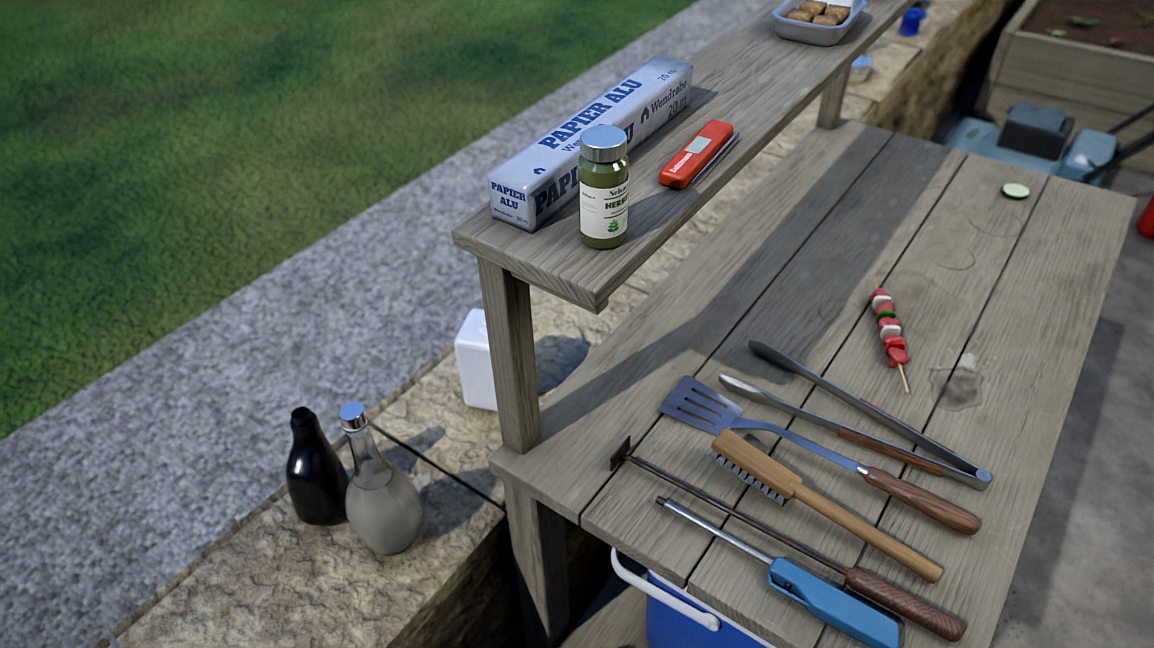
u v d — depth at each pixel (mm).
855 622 782
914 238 1297
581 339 1394
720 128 821
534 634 1314
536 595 1202
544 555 1110
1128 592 1645
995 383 1049
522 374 889
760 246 1289
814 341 1117
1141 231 2570
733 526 893
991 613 809
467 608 1181
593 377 1074
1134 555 1709
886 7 1110
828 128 1572
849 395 1015
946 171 1448
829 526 890
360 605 1024
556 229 722
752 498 921
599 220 672
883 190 1405
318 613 1016
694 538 883
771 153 1865
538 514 1032
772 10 1111
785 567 829
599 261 685
